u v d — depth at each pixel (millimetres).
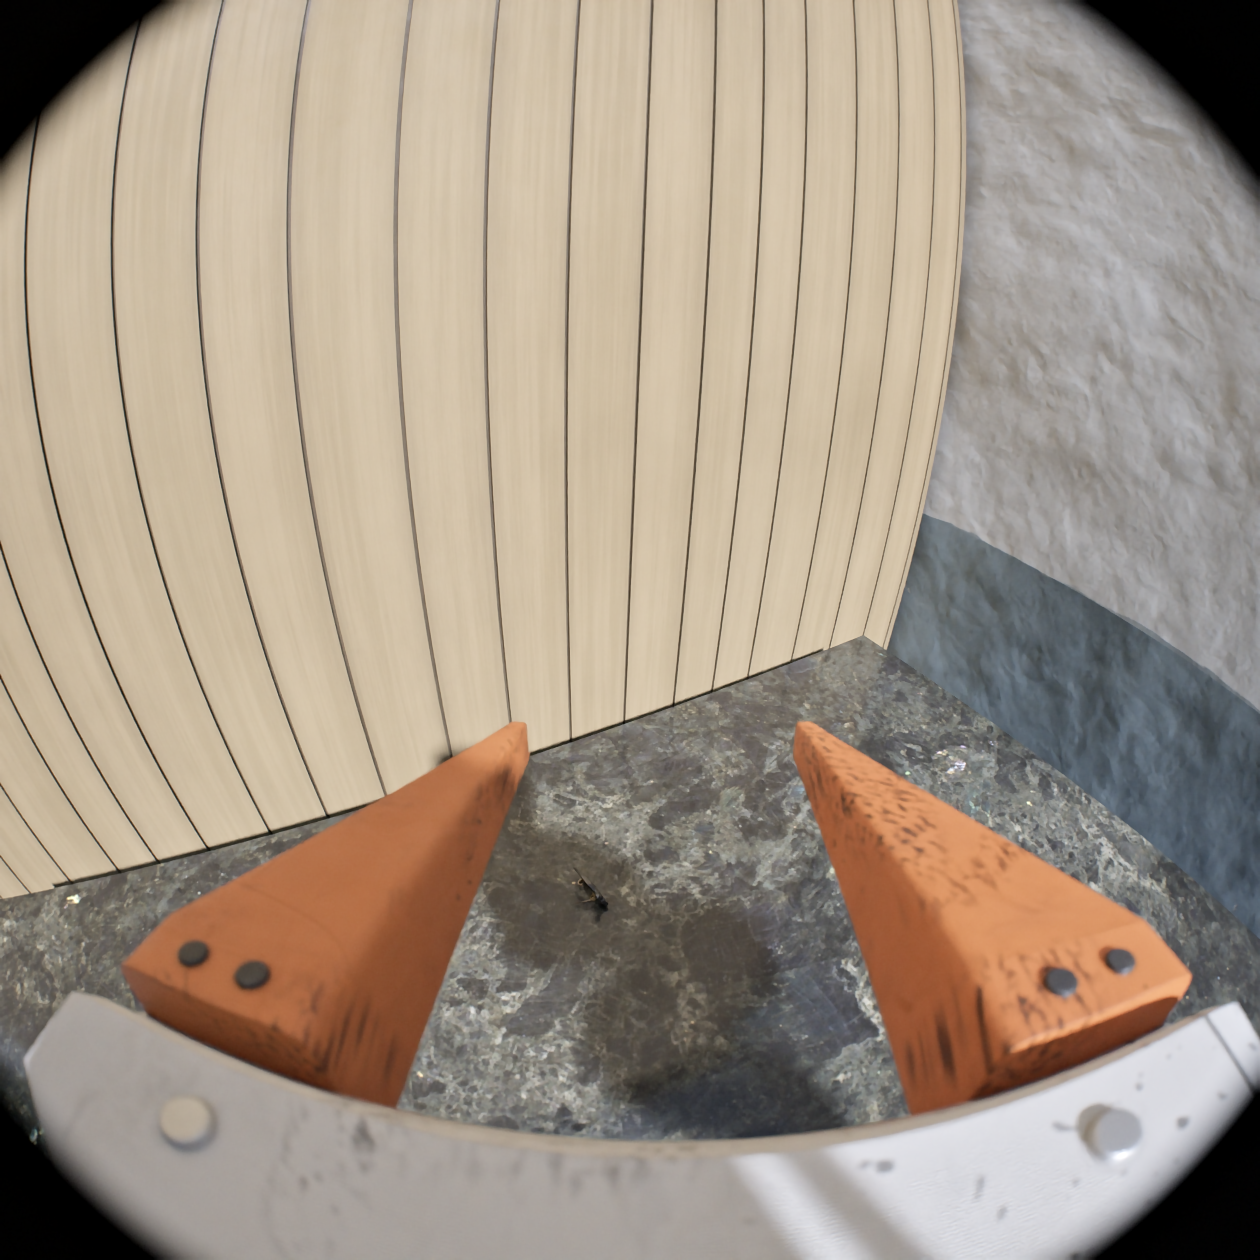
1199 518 611
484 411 640
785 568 1022
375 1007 57
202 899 59
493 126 462
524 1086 403
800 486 944
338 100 369
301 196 414
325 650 680
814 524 1006
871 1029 444
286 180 395
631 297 650
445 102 422
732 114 559
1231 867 581
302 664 671
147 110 259
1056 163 591
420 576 708
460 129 449
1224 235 378
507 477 696
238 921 56
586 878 582
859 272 782
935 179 745
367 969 57
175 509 504
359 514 625
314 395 534
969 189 777
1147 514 704
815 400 870
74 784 545
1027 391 856
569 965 517
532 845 646
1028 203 686
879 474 1032
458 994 478
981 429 974
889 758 780
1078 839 618
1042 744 992
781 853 643
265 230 415
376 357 548
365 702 743
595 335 656
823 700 895
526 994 485
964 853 73
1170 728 719
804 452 912
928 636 1228
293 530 592
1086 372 733
